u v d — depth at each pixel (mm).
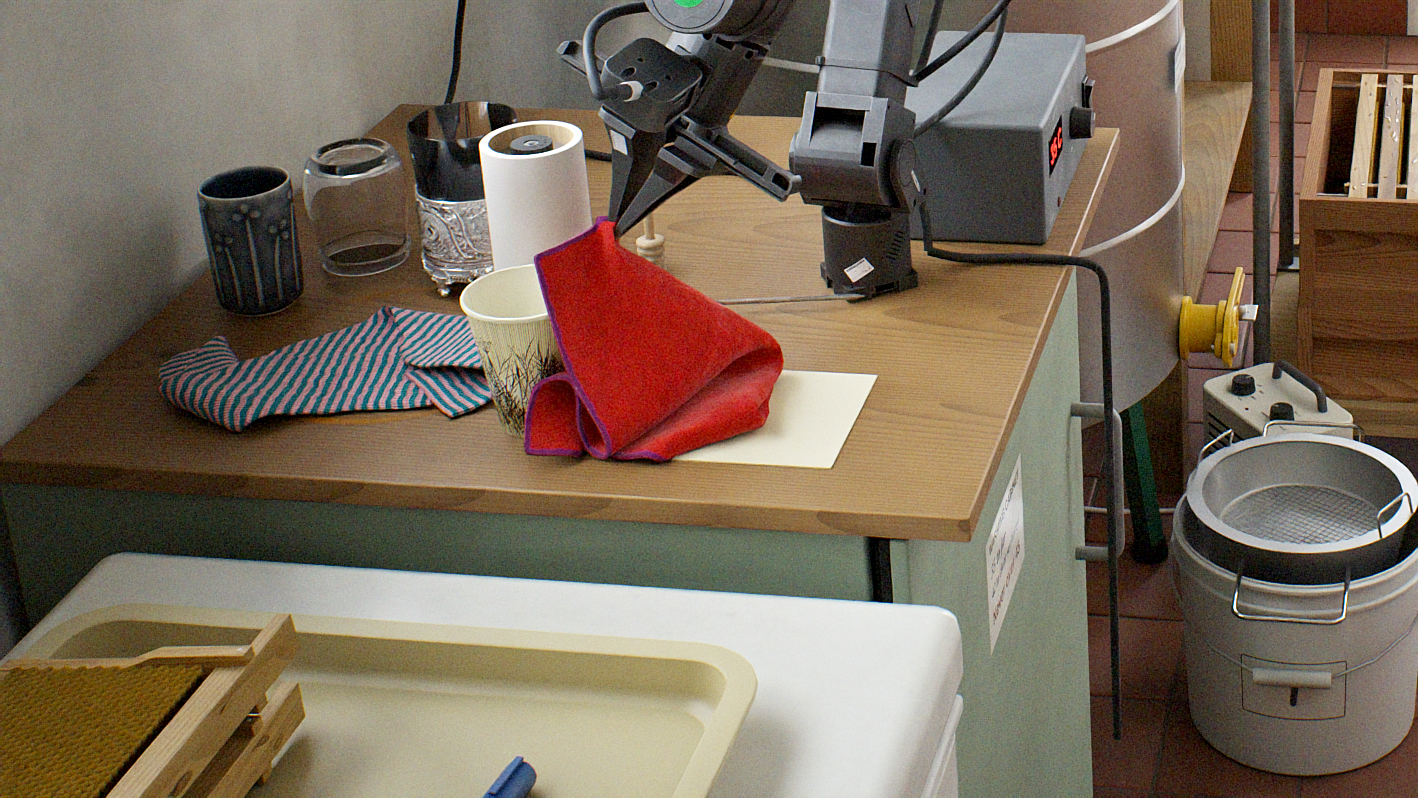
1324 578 2471
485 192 1544
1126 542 2986
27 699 1194
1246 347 3473
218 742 1170
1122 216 2332
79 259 1615
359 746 1246
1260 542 2464
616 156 1478
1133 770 2558
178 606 1328
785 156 1924
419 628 1301
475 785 1212
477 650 1287
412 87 2115
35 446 1508
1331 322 2995
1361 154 3074
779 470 1454
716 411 1484
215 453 1493
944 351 1596
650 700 1273
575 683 1281
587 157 1934
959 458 1462
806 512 1413
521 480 1451
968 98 1773
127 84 1667
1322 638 2469
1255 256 3004
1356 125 3169
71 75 1600
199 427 1526
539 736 1249
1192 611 2552
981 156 1731
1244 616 2388
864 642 1328
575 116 2020
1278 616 2464
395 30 2079
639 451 1466
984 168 1734
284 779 1221
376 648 1297
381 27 2052
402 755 1237
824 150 1622
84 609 1382
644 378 1488
